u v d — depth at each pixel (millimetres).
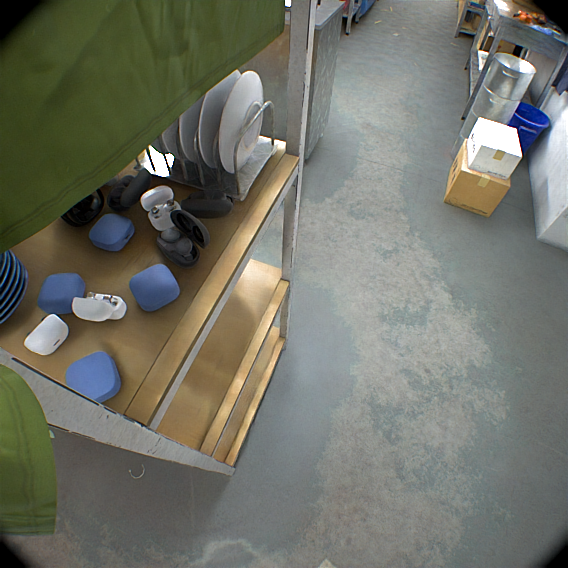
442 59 3233
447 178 2163
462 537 1114
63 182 157
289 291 1056
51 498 115
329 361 1474
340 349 1505
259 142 626
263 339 899
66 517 1105
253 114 510
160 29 173
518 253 1843
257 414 1346
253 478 1220
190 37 200
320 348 1505
